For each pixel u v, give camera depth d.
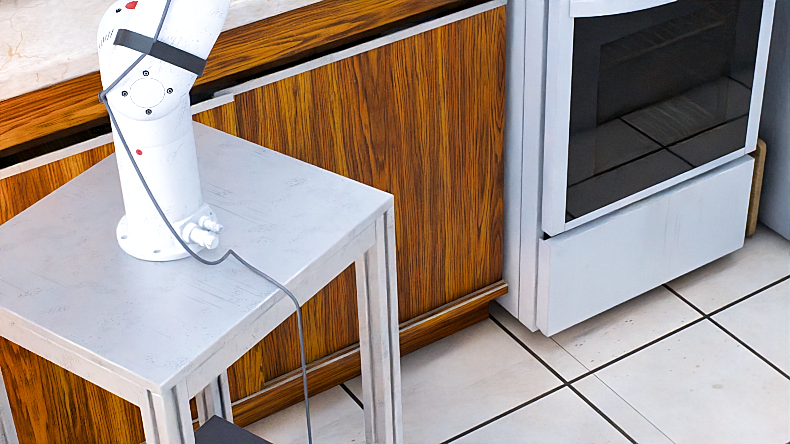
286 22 2.153
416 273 2.594
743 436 2.543
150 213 1.753
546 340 2.772
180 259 1.778
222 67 2.129
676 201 2.724
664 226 2.741
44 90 1.985
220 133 2.015
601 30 2.393
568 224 2.584
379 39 2.287
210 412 2.327
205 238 1.756
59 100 2.005
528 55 2.436
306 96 2.264
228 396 2.338
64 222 1.850
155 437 1.653
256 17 2.107
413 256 2.569
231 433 2.225
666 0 2.359
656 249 2.762
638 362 2.711
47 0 2.105
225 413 2.348
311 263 1.765
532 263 2.657
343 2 2.194
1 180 2.019
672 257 2.802
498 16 2.406
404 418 2.608
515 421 2.592
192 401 2.422
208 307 1.699
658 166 2.647
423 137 2.444
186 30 1.546
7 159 2.382
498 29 2.420
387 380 2.026
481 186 2.579
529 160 2.546
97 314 1.695
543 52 2.403
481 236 2.642
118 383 1.642
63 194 1.903
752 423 2.569
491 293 2.707
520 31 2.432
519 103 2.510
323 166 2.352
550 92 2.421
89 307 1.706
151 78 1.568
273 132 2.262
